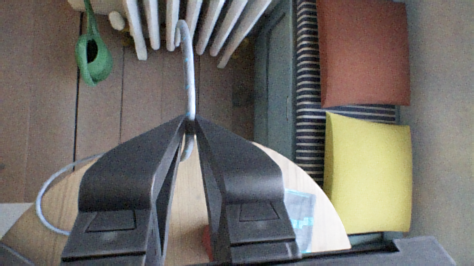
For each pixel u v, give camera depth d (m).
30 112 0.966
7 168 0.936
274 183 0.076
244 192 0.074
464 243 0.737
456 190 0.761
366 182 0.684
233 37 0.900
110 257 0.059
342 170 0.677
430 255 0.070
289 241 0.068
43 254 0.352
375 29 0.726
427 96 0.853
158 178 0.076
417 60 0.891
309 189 0.480
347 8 0.714
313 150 0.762
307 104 0.767
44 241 0.353
